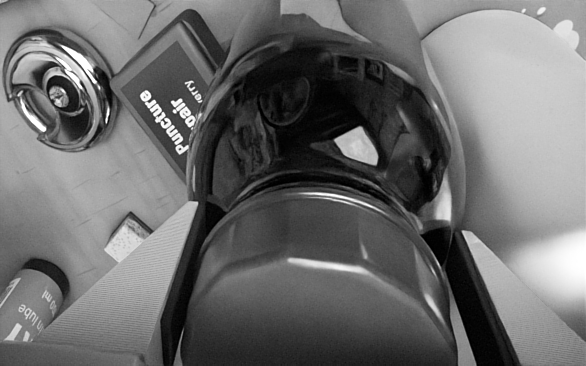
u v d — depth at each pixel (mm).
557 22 202
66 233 302
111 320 75
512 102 141
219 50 223
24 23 239
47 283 304
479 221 120
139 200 281
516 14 192
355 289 67
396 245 73
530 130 129
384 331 70
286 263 67
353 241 69
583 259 99
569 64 155
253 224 76
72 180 282
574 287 99
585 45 205
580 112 129
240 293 71
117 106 254
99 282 81
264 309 72
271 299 70
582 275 99
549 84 143
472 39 180
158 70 209
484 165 130
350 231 71
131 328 74
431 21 210
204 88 210
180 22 201
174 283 84
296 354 75
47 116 263
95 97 231
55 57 223
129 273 84
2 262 323
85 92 229
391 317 68
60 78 226
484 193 124
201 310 74
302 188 77
